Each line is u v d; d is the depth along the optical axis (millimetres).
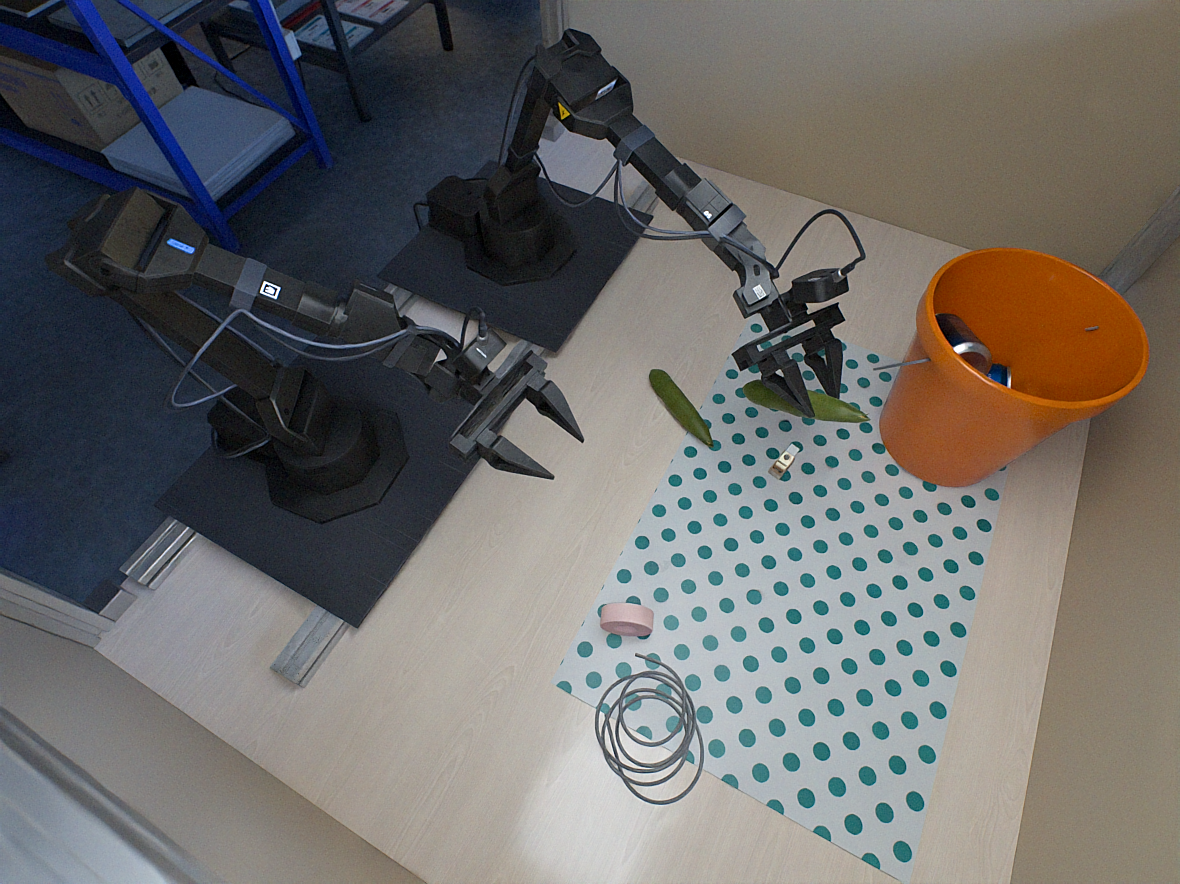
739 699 835
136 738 601
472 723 827
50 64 2279
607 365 1122
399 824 770
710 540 949
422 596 914
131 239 602
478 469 1018
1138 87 945
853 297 1198
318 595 868
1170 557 712
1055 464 1011
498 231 1116
